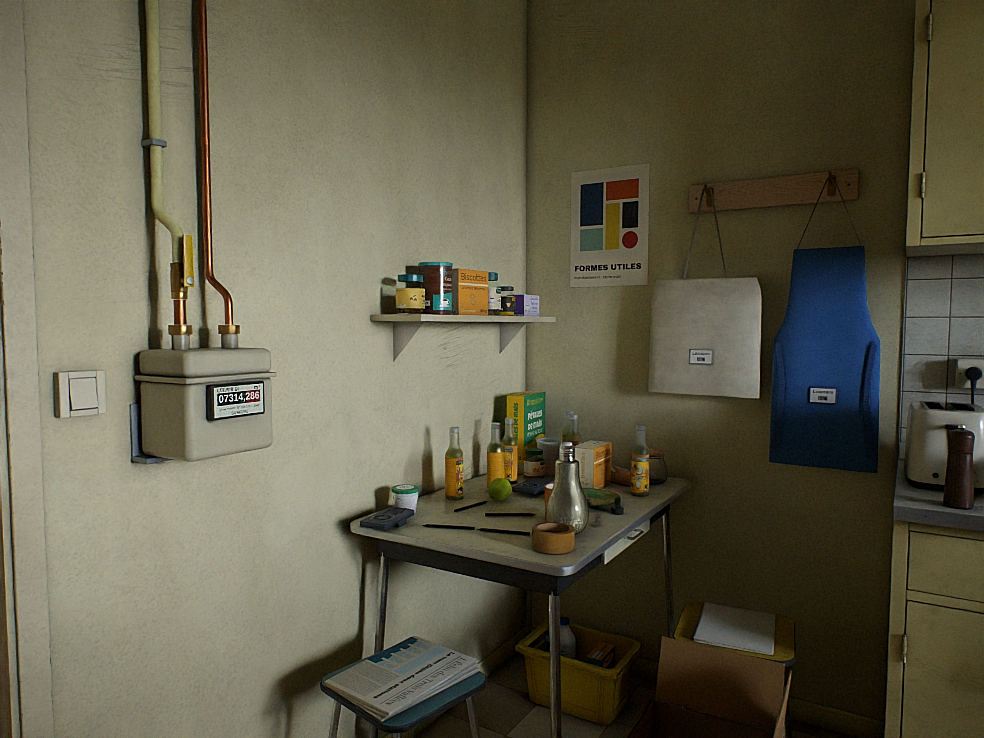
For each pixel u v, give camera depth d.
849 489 2.109
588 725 2.191
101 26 1.252
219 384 1.284
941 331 1.960
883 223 2.023
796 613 2.208
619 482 2.242
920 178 1.696
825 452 2.074
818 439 2.080
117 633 1.317
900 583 1.540
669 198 2.346
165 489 1.392
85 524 1.259
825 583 2.158
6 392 1.134
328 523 1.790
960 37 1.639
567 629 2.385
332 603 1.813
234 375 1.325
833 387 2.052
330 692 1.548
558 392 2.606
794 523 2.196
